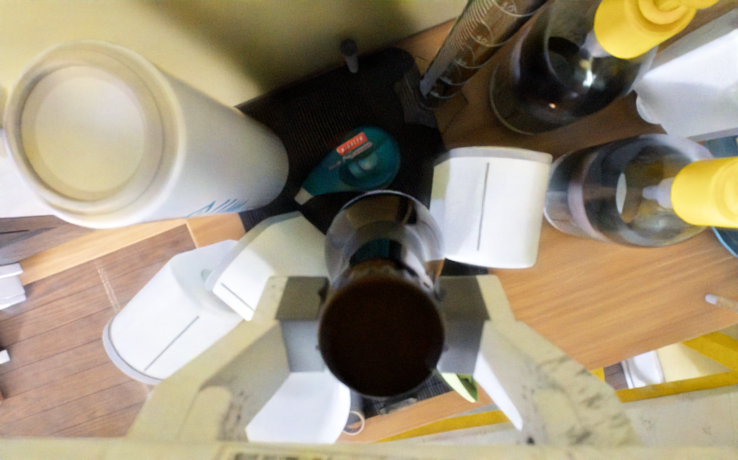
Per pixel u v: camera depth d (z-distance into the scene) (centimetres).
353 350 6.9
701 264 29.3
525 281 29.9
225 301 18.9
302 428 27.2
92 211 13.1
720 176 15.0
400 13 24.3
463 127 28.7
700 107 21.8
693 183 16.0
